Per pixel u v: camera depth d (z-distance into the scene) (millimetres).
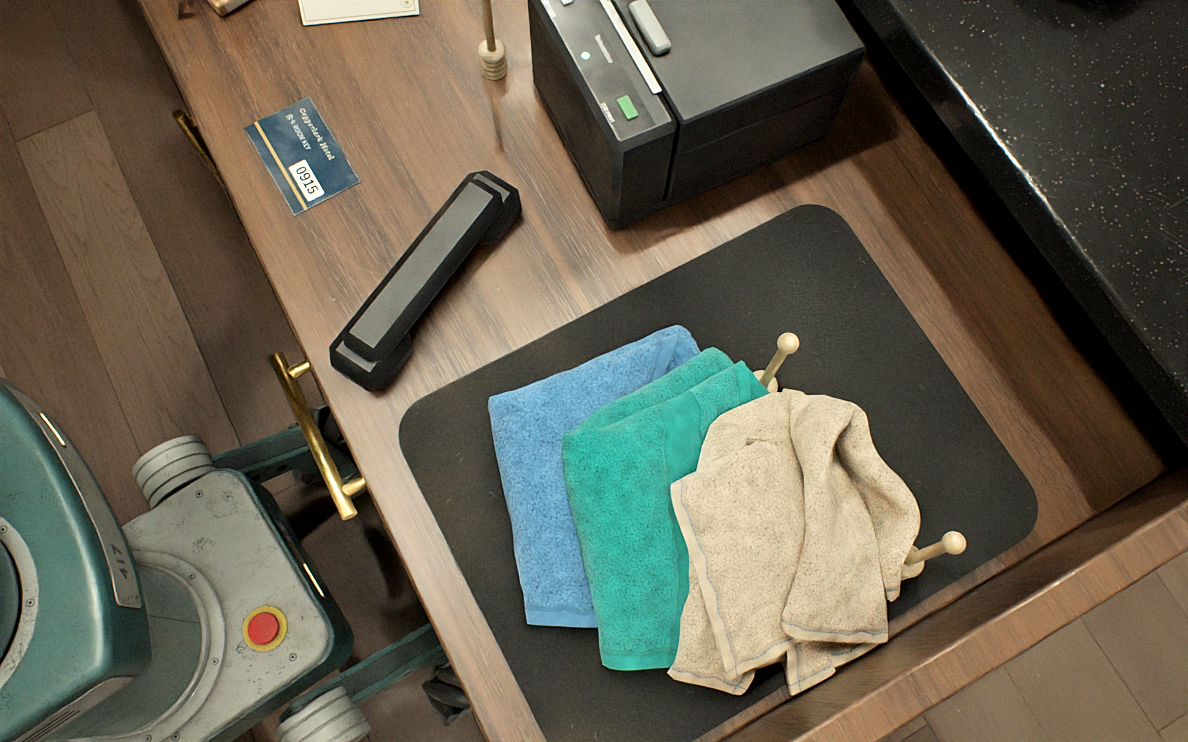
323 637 1042
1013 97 551
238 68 736
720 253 688
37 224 1699
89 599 686
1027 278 690
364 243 690
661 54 607
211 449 1574
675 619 563
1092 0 569
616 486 554
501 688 595
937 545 536
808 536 544
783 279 682
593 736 583
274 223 694
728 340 667
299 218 696
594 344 664
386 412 650
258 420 1591
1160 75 557
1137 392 663
